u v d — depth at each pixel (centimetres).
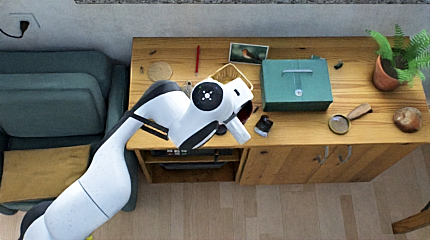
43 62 164.7
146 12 155.6
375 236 214.8
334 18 163.5
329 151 170.1
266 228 213.7
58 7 151.1
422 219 187.0
